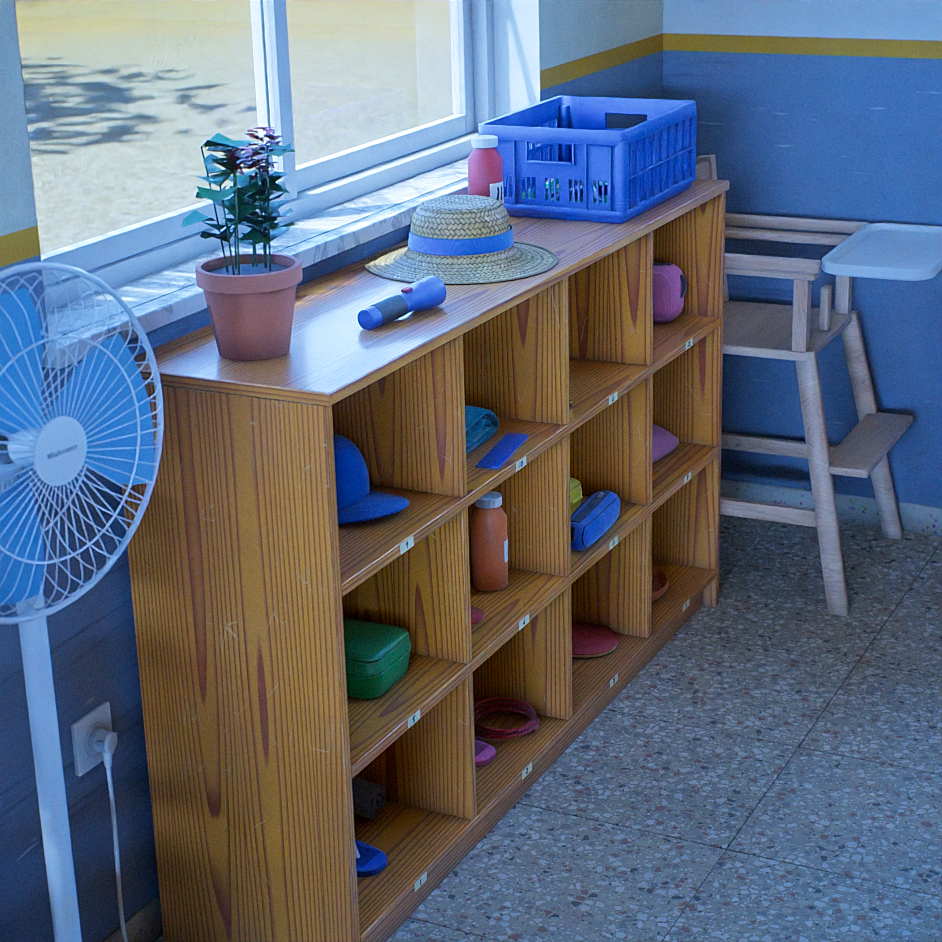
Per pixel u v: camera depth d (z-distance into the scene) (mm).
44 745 2302
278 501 2601
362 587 3078
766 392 4612
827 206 4401
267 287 2616
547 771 3463
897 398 4468
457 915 3020
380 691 2920
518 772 3276
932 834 3217
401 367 2915
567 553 3352
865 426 4305
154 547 2727
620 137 3421
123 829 2867
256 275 2606
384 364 2636
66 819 2349
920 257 3996
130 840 2887
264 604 2668
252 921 2869
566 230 3437
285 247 3075
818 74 4316
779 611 4121
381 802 3142
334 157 3435
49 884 2372
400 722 2843
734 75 4405
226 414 2595
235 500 2634
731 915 2998
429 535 2988
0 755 2582
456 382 2879
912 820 3262
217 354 2703
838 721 3621
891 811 3293
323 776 2717
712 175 4347
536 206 3534
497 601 3269
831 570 4082
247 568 2662
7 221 2459
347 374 2589
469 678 3045
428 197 3443
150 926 2954
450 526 2964
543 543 3365
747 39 4365
